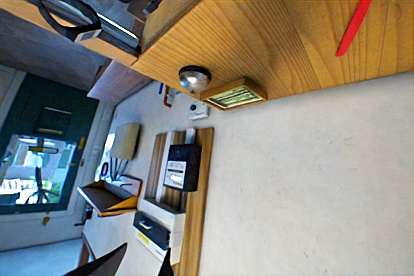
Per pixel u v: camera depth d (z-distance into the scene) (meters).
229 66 0.359
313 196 0.385
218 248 0.521
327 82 0.380
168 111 1.007
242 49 0.303
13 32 1.366
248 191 0.504
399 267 0.262
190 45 0.305
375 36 0.238
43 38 1.434
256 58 0.324
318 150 0.403
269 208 0.447
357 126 0.361
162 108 1.076
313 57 0.303
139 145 1.175
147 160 1.026
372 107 0.350
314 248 0.355
